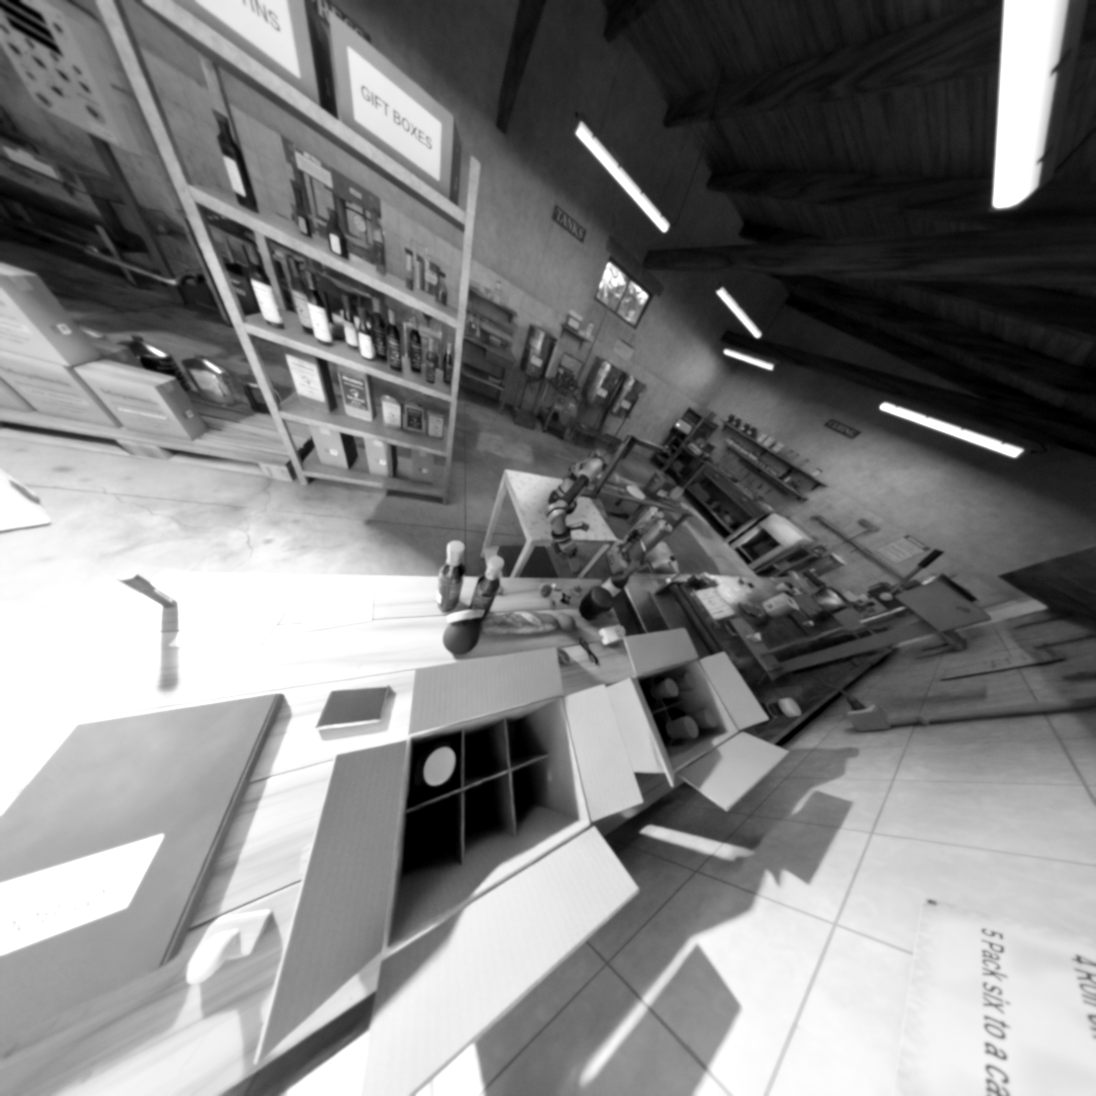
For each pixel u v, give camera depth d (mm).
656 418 5609
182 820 325
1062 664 677
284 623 523
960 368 2792
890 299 2734
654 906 348
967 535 2734
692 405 5581
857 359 3590
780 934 263
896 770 467
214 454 1376
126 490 1188
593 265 3404
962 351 2348
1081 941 184
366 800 225
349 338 1284
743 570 3994
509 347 3873
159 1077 245
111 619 904
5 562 887
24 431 1156
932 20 1097
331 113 864
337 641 540
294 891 336
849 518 3552
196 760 359
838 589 3600
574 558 781
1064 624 1049
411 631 617
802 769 586
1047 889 226
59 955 251
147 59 1873
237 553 1209
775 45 1572
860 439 3511
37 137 1977
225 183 2319
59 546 970
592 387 4244
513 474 1312
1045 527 2376
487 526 2107
